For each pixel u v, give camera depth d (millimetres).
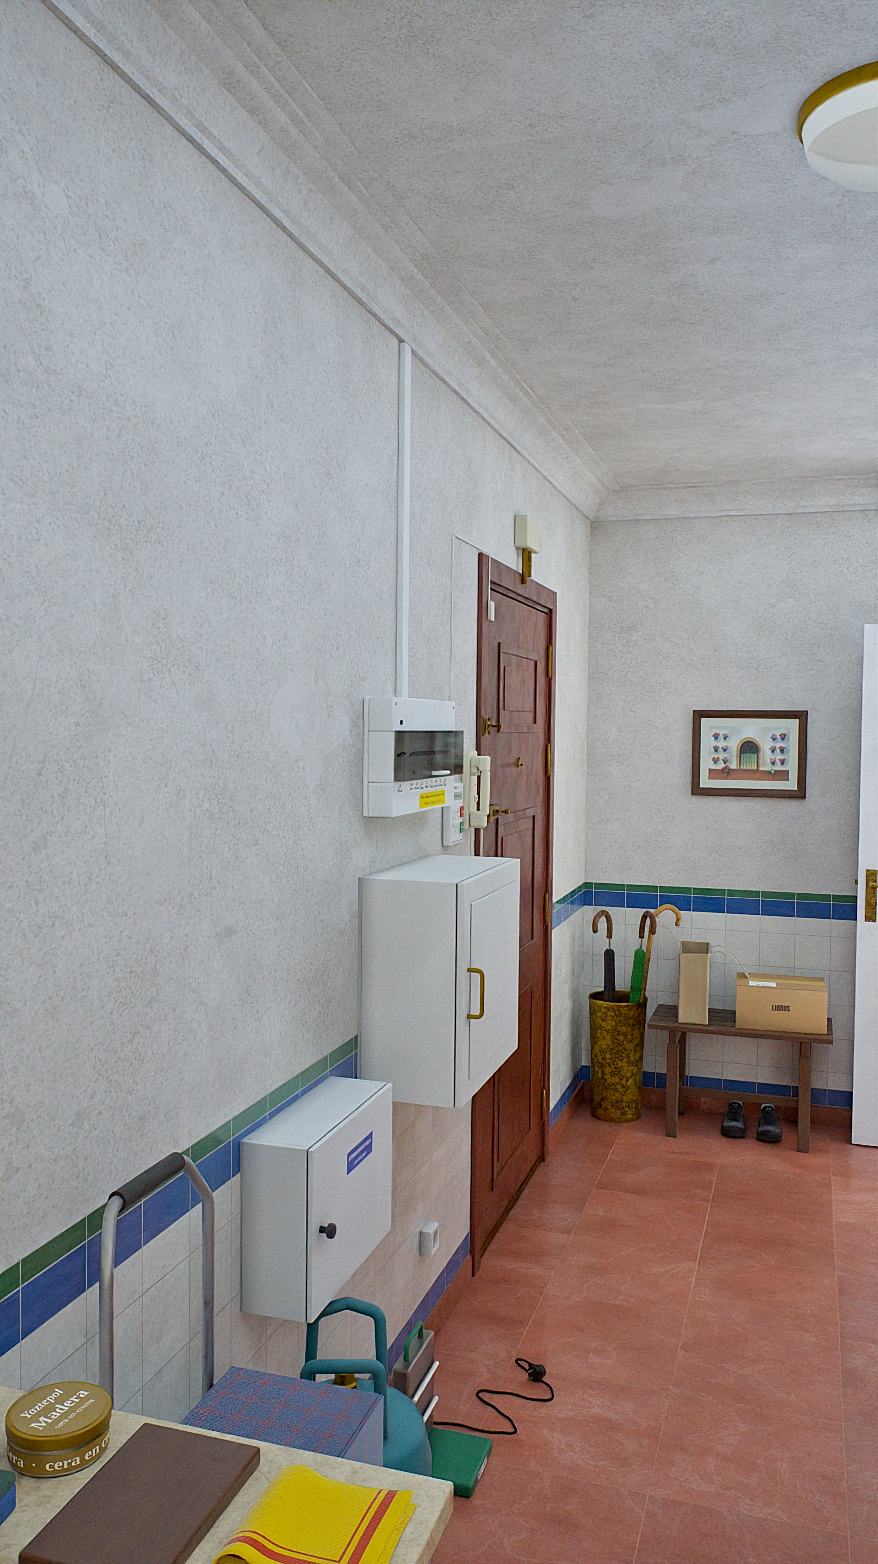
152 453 1714
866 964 4558
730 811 4924
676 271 2581
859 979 4568
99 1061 1618
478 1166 3473
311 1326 2075
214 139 1833
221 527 1918
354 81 1834
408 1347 2535
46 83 1463
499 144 2027
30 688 1458
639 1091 4867
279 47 1744
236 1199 2018
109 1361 1459
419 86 1846
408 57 1766
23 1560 988
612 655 5053
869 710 4525
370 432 2549
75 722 1549
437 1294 3155
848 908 4793
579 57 1762
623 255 2497
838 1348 3083
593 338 3030
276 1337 2185
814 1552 2316
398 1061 2522
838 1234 3781
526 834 4025
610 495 4950
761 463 4429
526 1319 3216
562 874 4653
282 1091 2187
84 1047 1584
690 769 4969
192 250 1811
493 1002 2706
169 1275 1808
